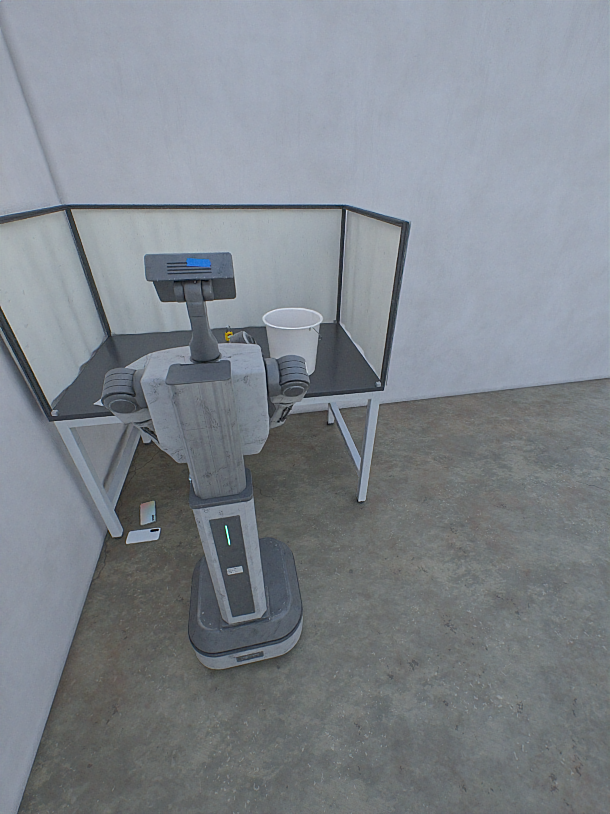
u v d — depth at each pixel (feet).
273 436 8.432
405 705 4.178
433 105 6.168
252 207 5.967
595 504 6.792
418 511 6.598
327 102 5.830
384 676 4.417
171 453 3.022
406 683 4.359
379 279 5.134
